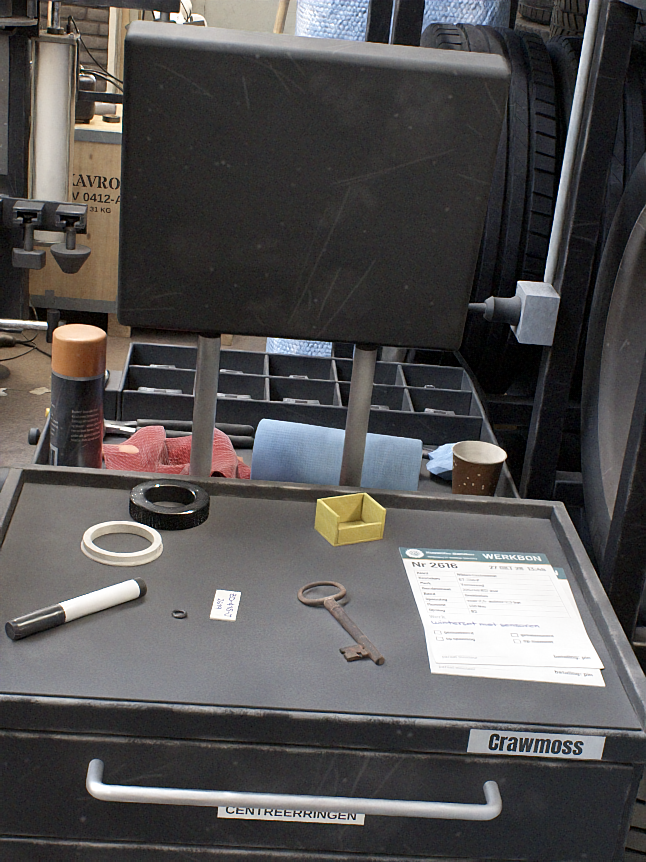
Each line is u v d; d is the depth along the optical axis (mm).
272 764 1119
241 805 1085
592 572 1337
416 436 1972
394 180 1460
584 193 1827
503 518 1465
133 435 1863
